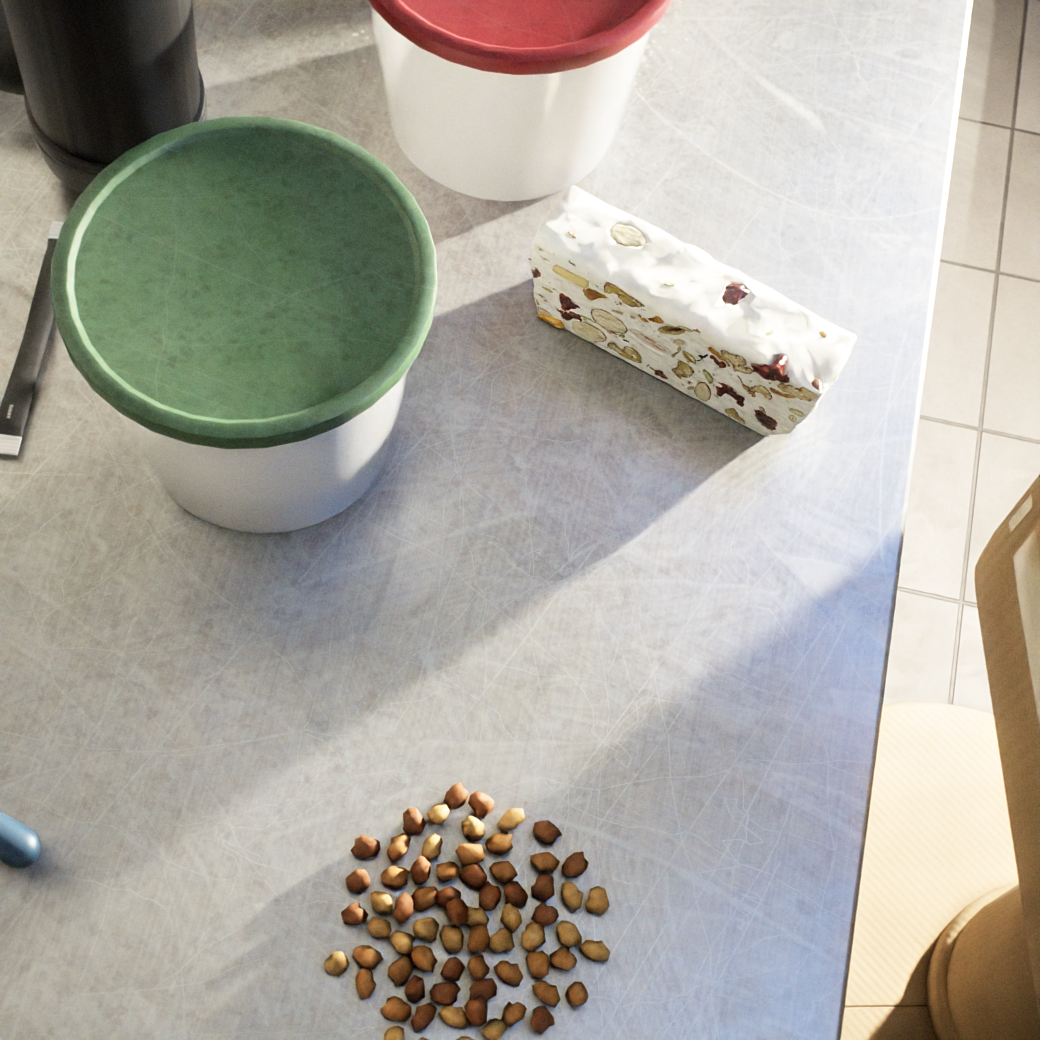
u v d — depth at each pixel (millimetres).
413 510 672
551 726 638
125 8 592
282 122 612
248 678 639
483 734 636
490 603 658
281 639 647
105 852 609
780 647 657
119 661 639
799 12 790
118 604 649
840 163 755
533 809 625
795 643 658
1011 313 1801
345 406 565
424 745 632
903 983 1240
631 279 663
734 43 780
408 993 587
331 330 579
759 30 784
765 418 683
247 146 608
